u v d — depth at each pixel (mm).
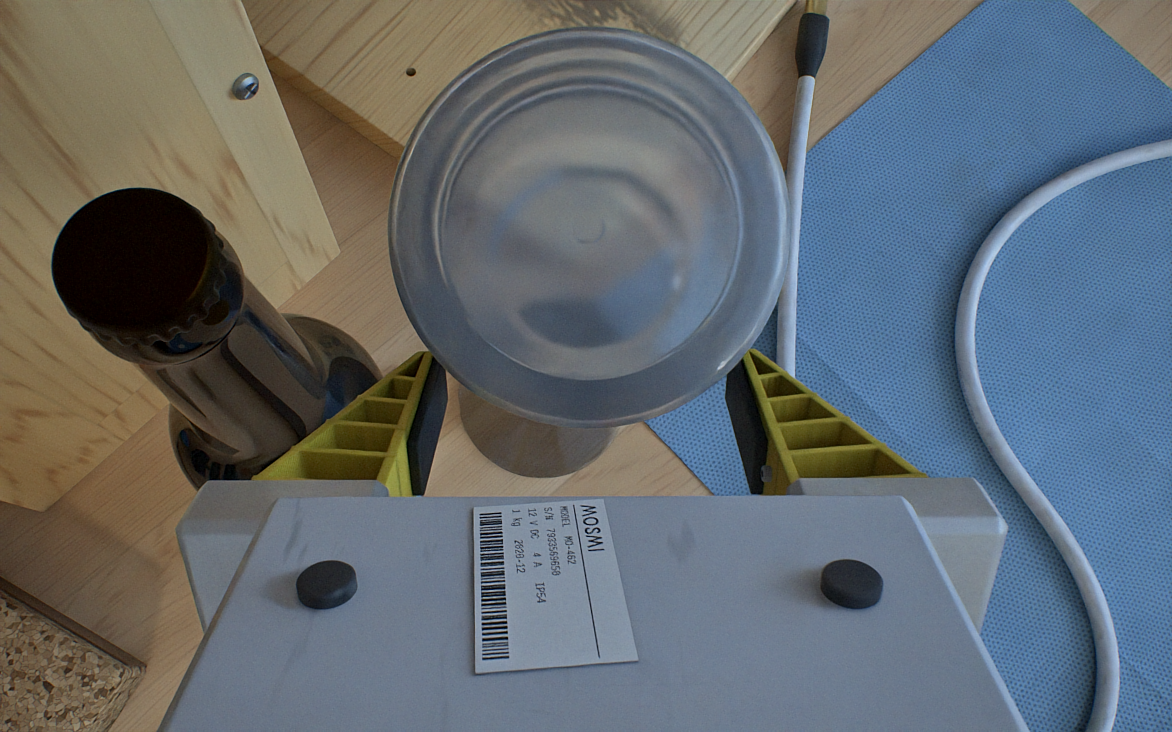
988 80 429
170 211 144
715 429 375
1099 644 357
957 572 123
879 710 82
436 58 392
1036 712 354
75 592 343
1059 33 438
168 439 360
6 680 307
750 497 110
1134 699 358
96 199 144
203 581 126
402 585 97
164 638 341
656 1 407
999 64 431
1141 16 445
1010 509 375
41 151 219
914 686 84
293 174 312
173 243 142
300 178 318
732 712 82
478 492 363
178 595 345
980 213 410
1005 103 426
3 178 216
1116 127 427
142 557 348
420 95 387
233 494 128
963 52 432
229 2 231
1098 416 388
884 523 105
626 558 100
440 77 390
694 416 376
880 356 389
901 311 395
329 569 97
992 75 429
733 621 92
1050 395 389
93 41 208
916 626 91
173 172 263
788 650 88
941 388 387
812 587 96
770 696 83
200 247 143
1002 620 363
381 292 382
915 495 125
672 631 90
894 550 101
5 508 349
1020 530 373
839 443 151
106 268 141
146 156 249
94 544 348
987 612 363
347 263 384
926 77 427
